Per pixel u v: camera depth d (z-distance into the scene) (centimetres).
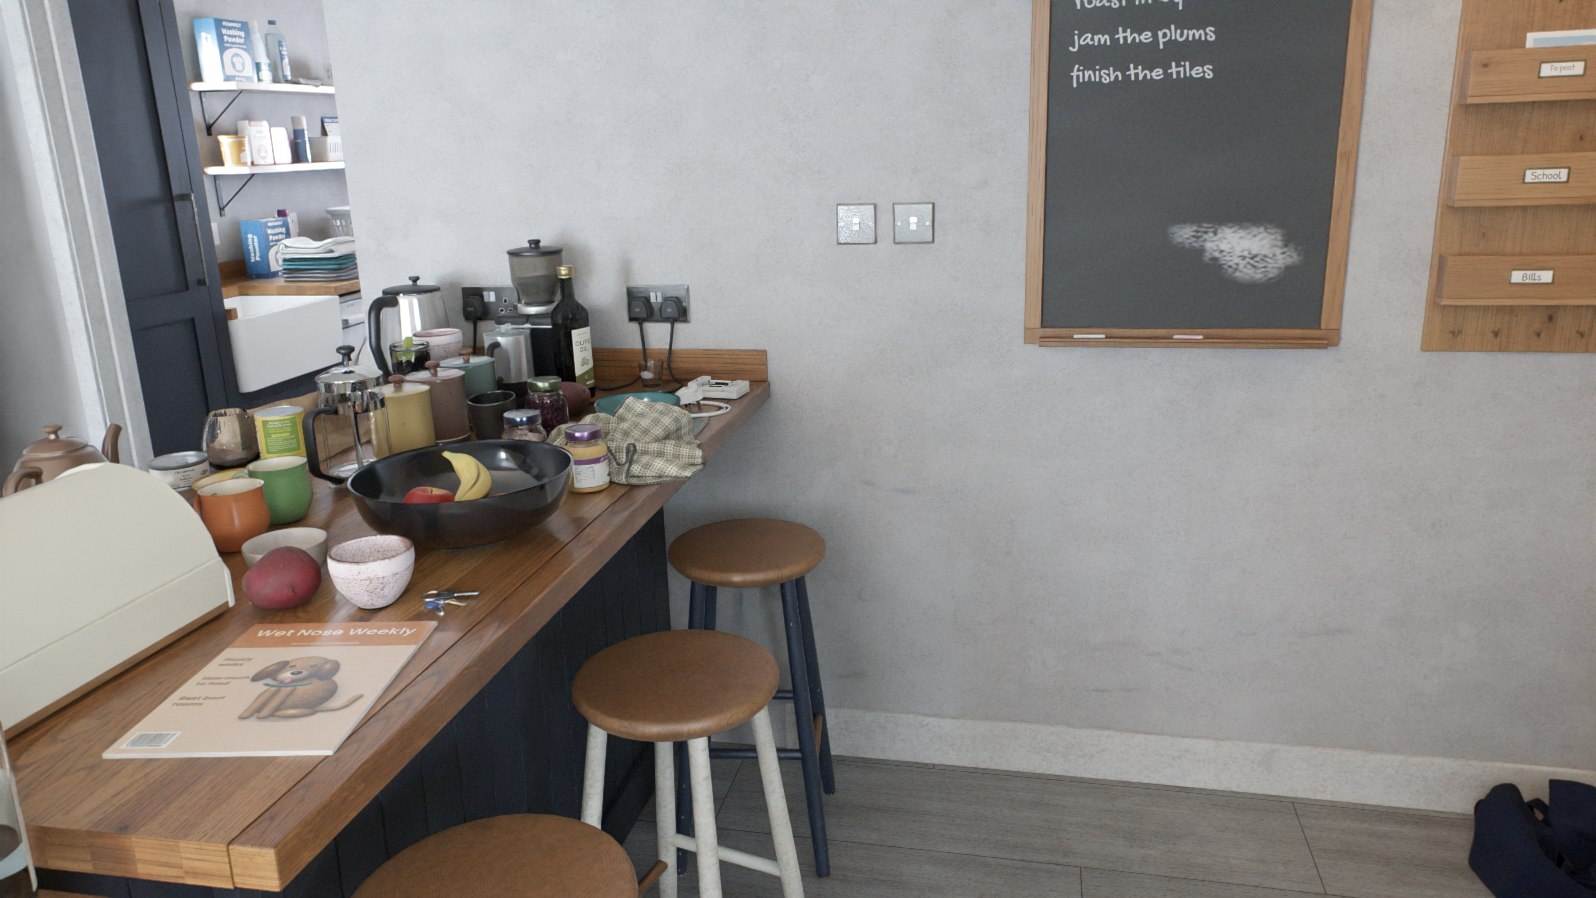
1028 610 251.0
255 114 484.9
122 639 119.0
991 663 256.1
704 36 233.9
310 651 122.5
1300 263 220.2
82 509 122.4
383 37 248.5
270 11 493.1
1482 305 215.1
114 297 317.5
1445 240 213.6
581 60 240.6
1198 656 245.5
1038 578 248.6
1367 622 236.1
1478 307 215.3
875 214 235.1
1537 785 235.9
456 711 116.8
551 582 140.4
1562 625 228.2
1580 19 200.5
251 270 464.5
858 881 223.9
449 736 168.6
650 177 243.9
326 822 95.8
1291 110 213.7
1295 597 237.9
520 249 238.4
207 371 376.6
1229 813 242.4
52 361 315.3
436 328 242.6
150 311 352.3
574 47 240.2
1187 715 249.4
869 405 246.6
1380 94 210.9
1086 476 240.6
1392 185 214.3
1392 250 217.1
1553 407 218.4
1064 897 217.7
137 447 325.1
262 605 132.0
